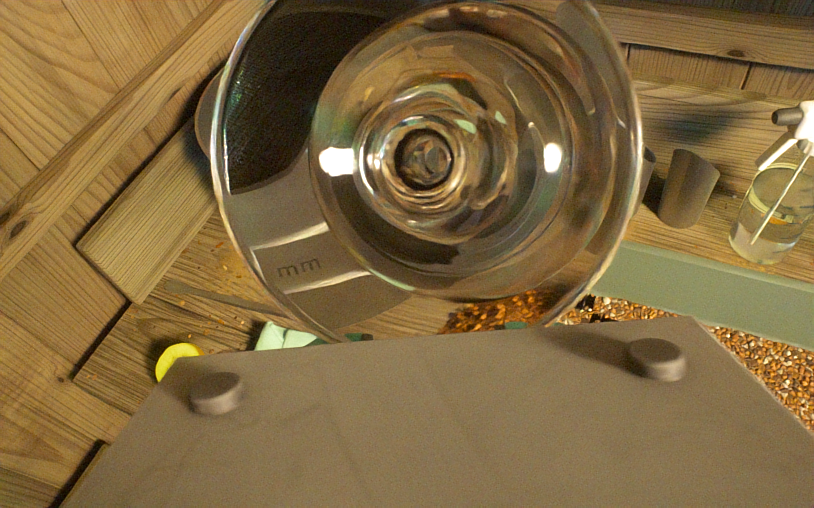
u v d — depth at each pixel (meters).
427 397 0.060
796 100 0.631
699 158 0.608
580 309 0.658
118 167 0.732
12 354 0.664
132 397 0.680
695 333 0.067
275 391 0.064
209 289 0.758
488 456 0.051
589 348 0.066
